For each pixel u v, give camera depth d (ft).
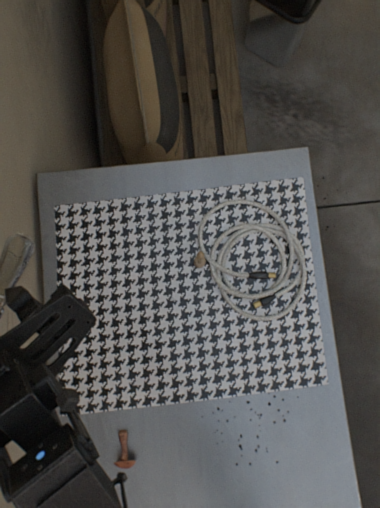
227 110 5.638
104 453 2.770
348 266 5.704
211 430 2.784
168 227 2.935
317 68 6.022
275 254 2.912
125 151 4.294
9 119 2.735
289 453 2.768
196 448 2.772
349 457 2.765
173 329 2.853
